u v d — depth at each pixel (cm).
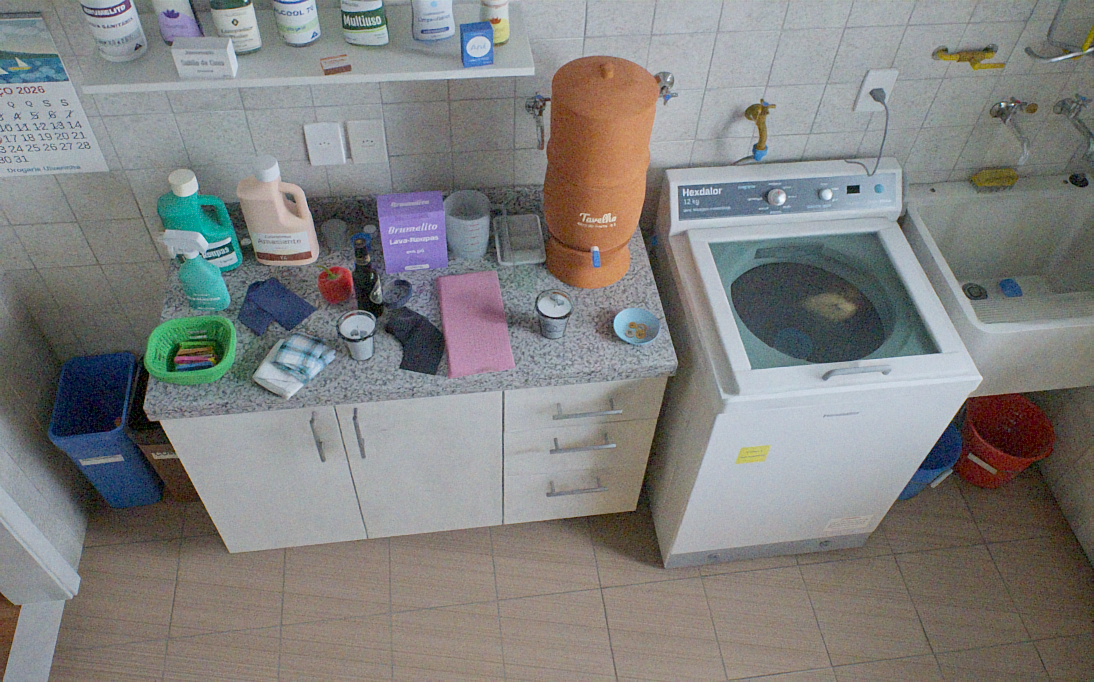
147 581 254.5
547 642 248.8
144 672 238.5
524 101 208.6
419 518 247.7
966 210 245.7
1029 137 240.8
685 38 201.5
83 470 248.9
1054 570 270.3
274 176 197.7
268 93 197.3
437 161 218.6
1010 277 267.6
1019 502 284.9
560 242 210.7
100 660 240.0
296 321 205.1
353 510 239.1
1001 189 247.2
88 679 236.7
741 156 231.4
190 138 203.5
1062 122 238.2
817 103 221.4
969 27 210.1
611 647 249.0
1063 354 227.9
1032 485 289.2
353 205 222.8
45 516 238.1
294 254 213.4
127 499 264.8
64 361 255.6
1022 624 258.9
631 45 200.9
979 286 264.8
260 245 210.9
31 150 198.9
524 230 227.9
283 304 207.7
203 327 196.7
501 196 227.4
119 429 237.7
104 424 271.7
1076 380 241.9
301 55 172.4
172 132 201.6
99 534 262.9
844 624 256.3
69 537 251.8
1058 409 281.2
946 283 224.5
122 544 261.4
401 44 176.4
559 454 231.8
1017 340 218.3
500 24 173.4
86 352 254.0
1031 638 256.3
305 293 211.1
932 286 232.0
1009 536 276.9
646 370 203.5
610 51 201.3
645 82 183.5
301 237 209.8
